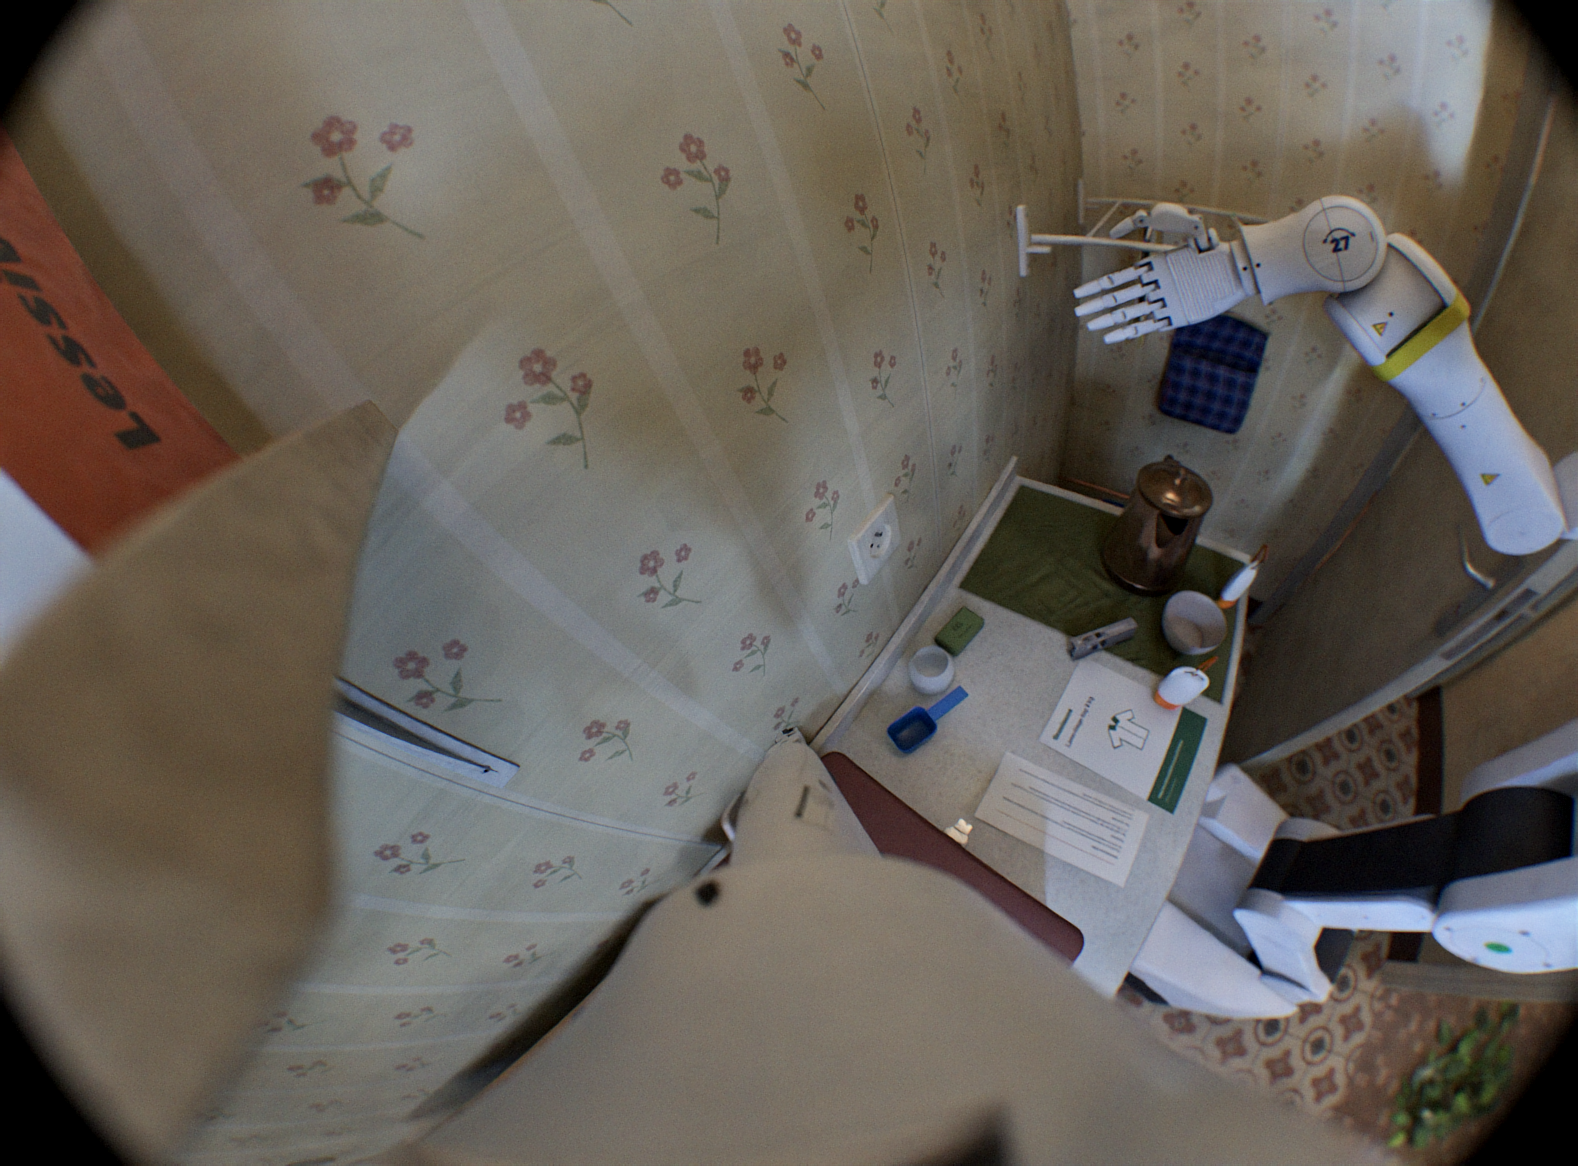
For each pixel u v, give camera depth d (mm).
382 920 158
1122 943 288
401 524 141
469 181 106
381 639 145
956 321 427
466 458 155
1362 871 196
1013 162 405
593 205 147
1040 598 613
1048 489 748
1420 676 261
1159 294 294
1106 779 418
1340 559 662
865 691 569
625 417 207
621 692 270
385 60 56
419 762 171
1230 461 874
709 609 307
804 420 308
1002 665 567
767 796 104
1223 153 412
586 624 233
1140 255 496
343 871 137
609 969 390
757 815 97
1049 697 514
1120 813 383
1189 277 257
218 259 51
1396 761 552
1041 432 929
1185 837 332
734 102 162
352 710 134
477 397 149
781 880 54
